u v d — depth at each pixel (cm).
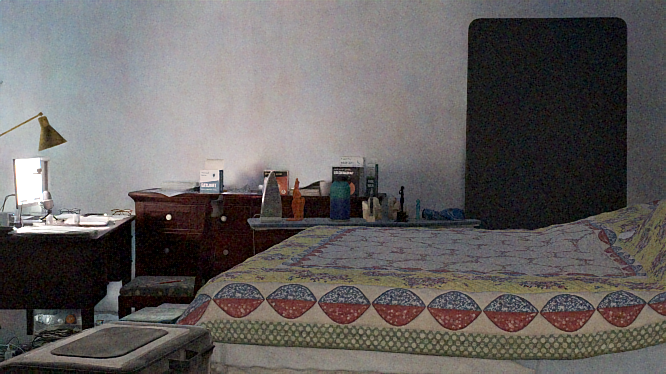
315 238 408.0
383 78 617.9
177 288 484.8
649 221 349.1
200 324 287.8
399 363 282.5
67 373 119.4
